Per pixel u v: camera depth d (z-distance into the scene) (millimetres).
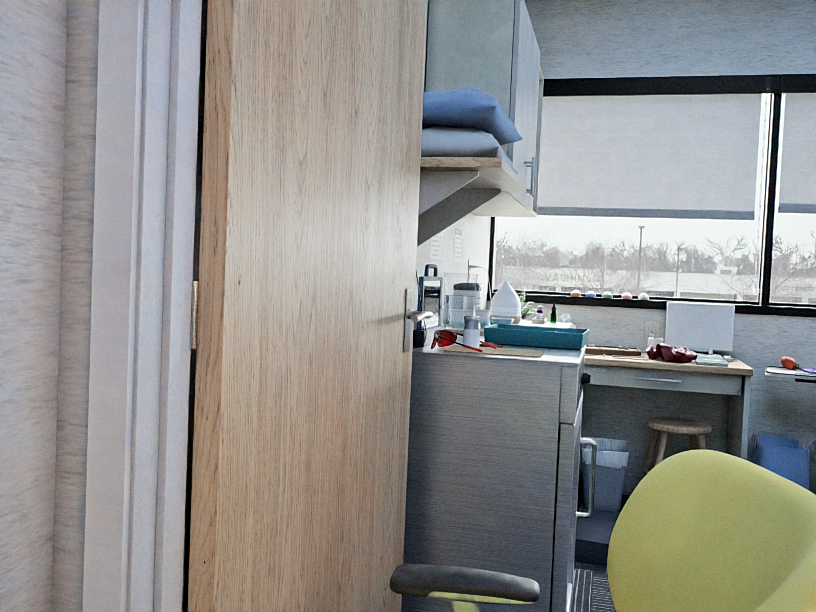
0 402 870
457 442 2054
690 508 875
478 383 2036
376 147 1585
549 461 1996
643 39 4027
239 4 1034
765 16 3883
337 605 1506
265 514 1186
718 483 862
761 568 715
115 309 923
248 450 1123
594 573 3005
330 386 1413
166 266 972
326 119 1332
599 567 3069
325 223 1351
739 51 3917
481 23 2622
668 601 838
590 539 3127
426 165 2055
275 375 1194
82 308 948
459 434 2052
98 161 924
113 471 929
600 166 4156
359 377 1559
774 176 3921
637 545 913
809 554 604
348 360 1494
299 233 1251
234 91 1033
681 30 3981
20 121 878
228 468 1070
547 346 2343
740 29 3913
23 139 884
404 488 1913
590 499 2518
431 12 2663
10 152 866
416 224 1894
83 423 952
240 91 1048
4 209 862
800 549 653
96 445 934
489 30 2616
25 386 907
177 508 1034
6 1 850
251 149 1085
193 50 1015
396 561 1879
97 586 939
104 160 922
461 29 2639
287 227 1208
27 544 923
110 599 935
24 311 899
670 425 3708
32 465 924
